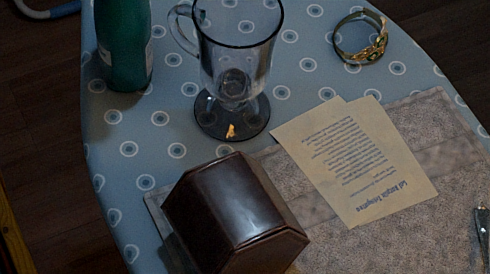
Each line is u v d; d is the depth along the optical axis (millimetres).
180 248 855
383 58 987
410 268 855
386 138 928
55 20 2133
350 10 1021
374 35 1003
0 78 2041
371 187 897
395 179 903
